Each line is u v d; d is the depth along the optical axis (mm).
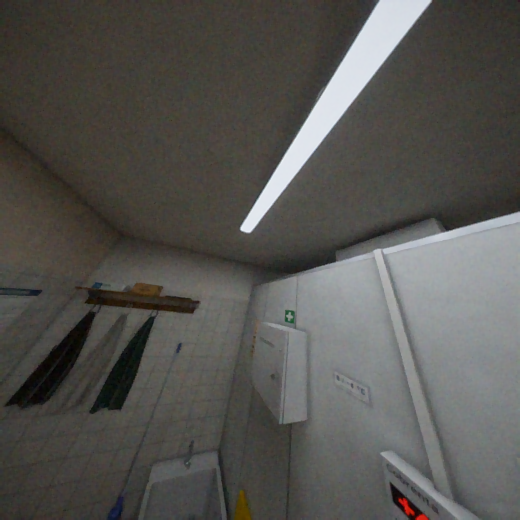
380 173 574
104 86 425
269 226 1038
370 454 409
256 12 291
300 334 751
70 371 1052
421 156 500
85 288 1100
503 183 554
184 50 346
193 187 765
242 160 590
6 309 811
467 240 385
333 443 497
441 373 349
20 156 656
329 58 332
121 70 390
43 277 937
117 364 1124
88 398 1036
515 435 257
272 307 1216
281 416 578
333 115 383
